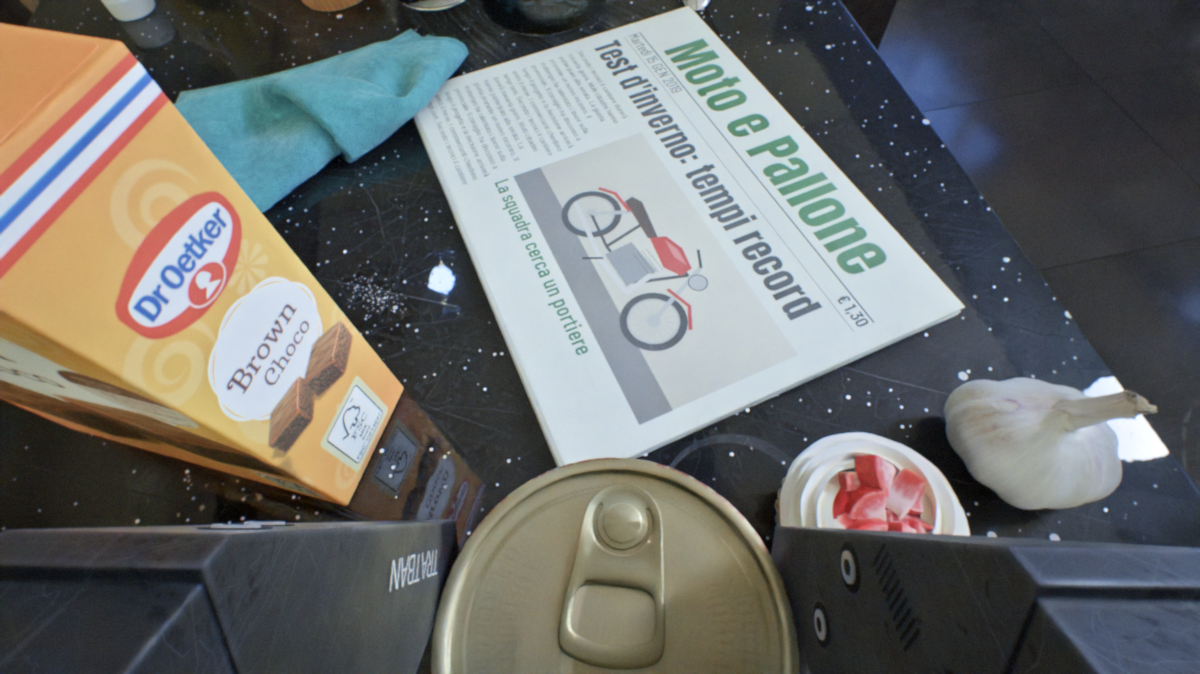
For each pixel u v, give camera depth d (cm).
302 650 7.5
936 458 25.5
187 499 26.0
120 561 5.7
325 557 8.1
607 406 26.7
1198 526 23.7
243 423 18.4
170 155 14.2
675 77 38.0
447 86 38.5
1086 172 156.1
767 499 24.9
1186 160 156.8
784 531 13.7
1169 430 120.2
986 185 155.3
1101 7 191.4
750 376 27.1
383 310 30.6
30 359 15.1
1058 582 5.5
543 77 38.6
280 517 25.4
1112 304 135.6
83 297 12.9
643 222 32.0
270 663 6.8
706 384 27.0
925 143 35.0
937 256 30.9
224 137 35.5
